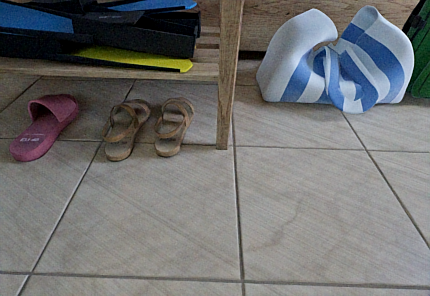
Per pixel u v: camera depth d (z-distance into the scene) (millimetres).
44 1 661
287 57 716
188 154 617
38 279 395
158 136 573
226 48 464
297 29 742
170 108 743
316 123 726
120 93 829
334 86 725
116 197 516
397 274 412
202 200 515
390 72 725
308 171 582
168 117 708
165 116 710
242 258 429
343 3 894
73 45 649
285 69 725
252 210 499
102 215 483
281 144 652
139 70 564
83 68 565
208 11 922
